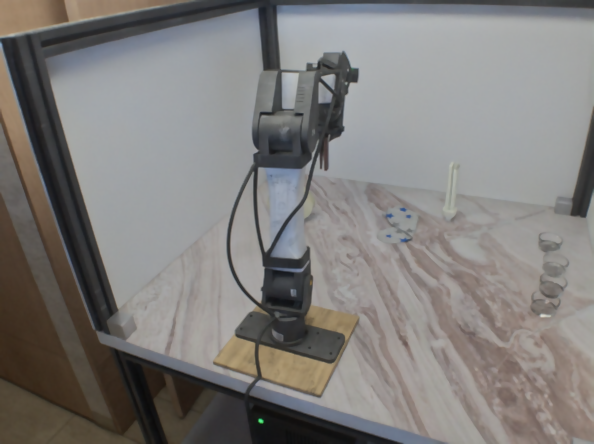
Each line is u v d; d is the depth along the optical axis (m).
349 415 0.726
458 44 1.172
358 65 1.303
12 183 1.106
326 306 0.957
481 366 0.792
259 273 1.070
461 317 0.904
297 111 0.702
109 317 0.900
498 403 0.721
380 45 1.253
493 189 1.314
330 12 1.263
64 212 0.777
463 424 0.693
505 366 0.787
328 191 1.423
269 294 0.816
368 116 1.363
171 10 0.922
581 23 1.036
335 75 0.893
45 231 1.156
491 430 0.680
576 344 0.818
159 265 1.084
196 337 0.894
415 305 0.944
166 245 1.097
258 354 0.771
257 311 0.938
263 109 0.716
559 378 0.754
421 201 1.336
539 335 0.846
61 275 1.223
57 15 1.083
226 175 1.292
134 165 0.958
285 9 1.309
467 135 1.273
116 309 0.916
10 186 1.115
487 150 1.270
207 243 1.195
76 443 1.521
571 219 1.204
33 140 0.722
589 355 0.792
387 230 1.201
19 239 1.214
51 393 1.635
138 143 0.958
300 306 0.824
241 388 0.809
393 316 0.919
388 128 1.356
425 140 1.328
